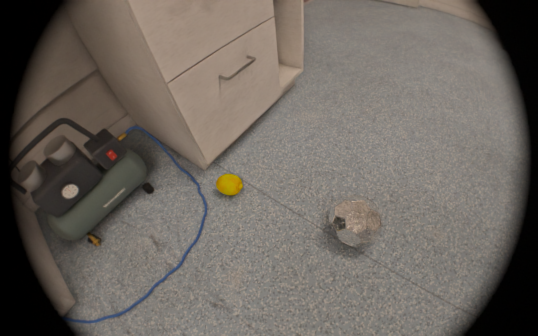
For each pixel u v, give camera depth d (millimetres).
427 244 633
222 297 610
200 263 674
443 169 782
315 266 637
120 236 751
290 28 954
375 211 582
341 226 591
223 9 563
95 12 499
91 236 695
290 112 1052
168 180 881
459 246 614
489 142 830
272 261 659
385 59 1260
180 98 583
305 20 1704
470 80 1087
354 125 960
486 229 628
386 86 1104
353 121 975
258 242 697
